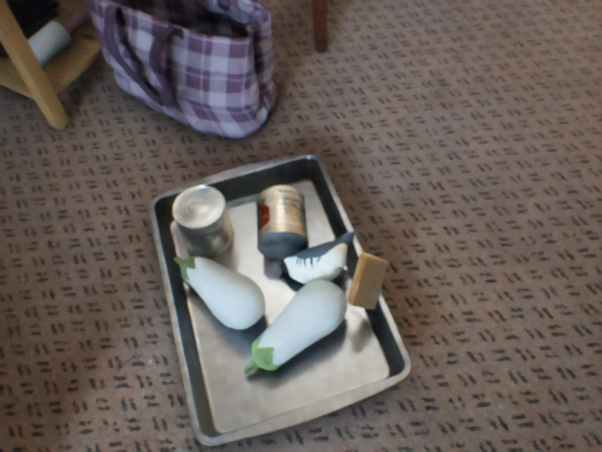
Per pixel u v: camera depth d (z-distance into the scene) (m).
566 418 0.799
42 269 0.987
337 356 0.868
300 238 0.922
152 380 0.867
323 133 1.119
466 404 0.818
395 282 0.930
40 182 1.095
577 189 1.008
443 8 1.302
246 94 1.024
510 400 0.817
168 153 1.115
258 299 0.856
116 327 0.918
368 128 1.118
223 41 0.934
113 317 0.929
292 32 1.290
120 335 0.910
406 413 0.816
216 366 0.871
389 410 0.820
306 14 1.321
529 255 0.942
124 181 1.083
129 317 0.927
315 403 0.782
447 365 0.850
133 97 1.198
